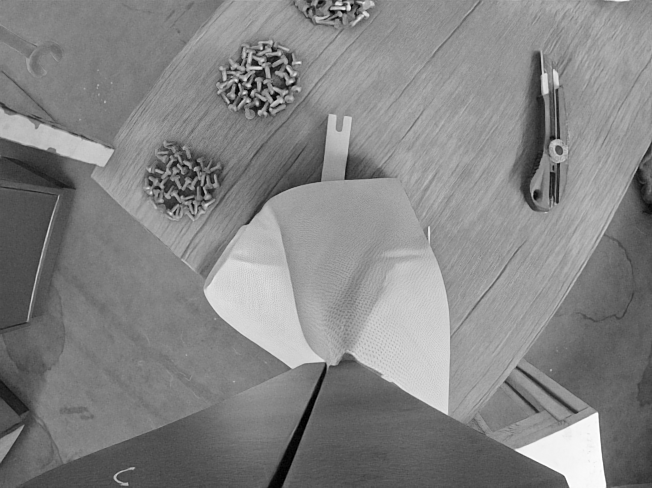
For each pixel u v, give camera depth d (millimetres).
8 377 1236
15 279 977
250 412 50
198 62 372
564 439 330
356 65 365
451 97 361
